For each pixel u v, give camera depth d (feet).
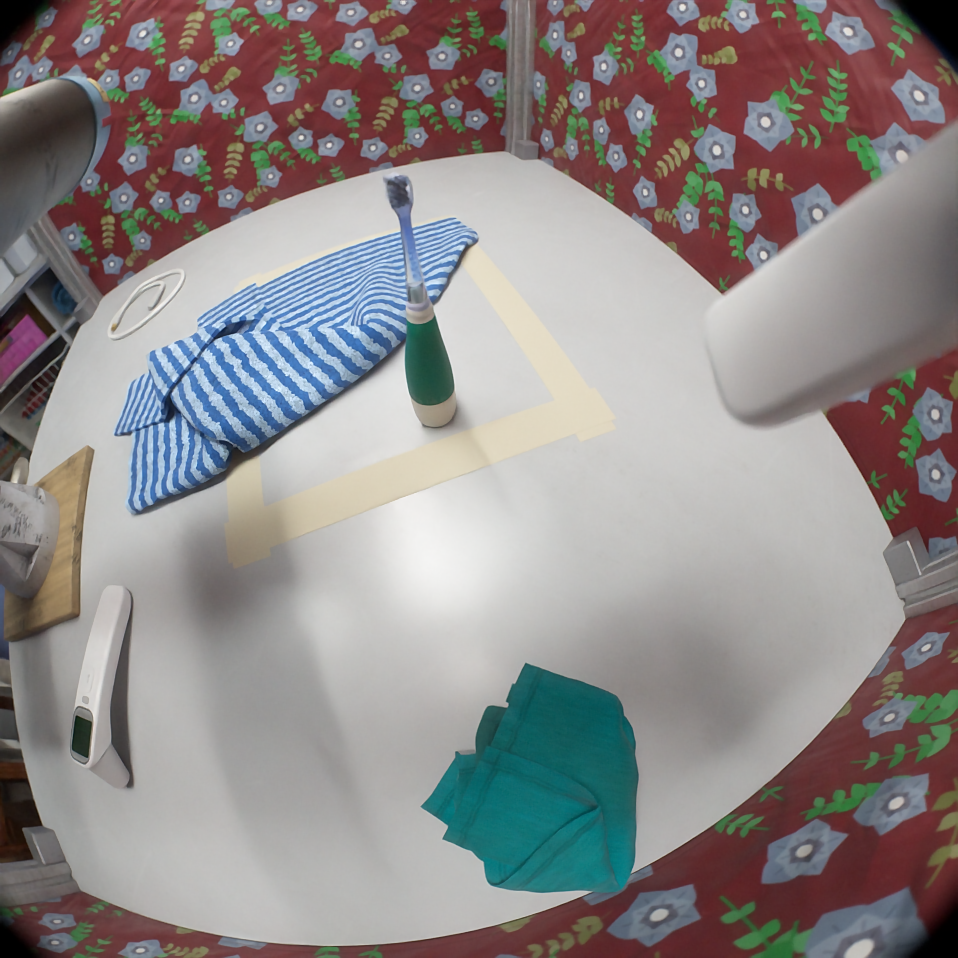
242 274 1.367
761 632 0.684
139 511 0.843
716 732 0.598
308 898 0.442
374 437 0.937
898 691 0.416
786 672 0.632
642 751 0.600
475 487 0.869
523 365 1.028
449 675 0.693
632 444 0.909
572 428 0.931
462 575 0.782
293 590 0.771
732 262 1.087
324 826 0.539
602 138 1.324
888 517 0.757
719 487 0.850
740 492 0.841
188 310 1.289
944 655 0.344
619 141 1.245
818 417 0.948
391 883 0.480
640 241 1.371
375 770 0.604
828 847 0.221
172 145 1.092
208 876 0.426
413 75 1.331
